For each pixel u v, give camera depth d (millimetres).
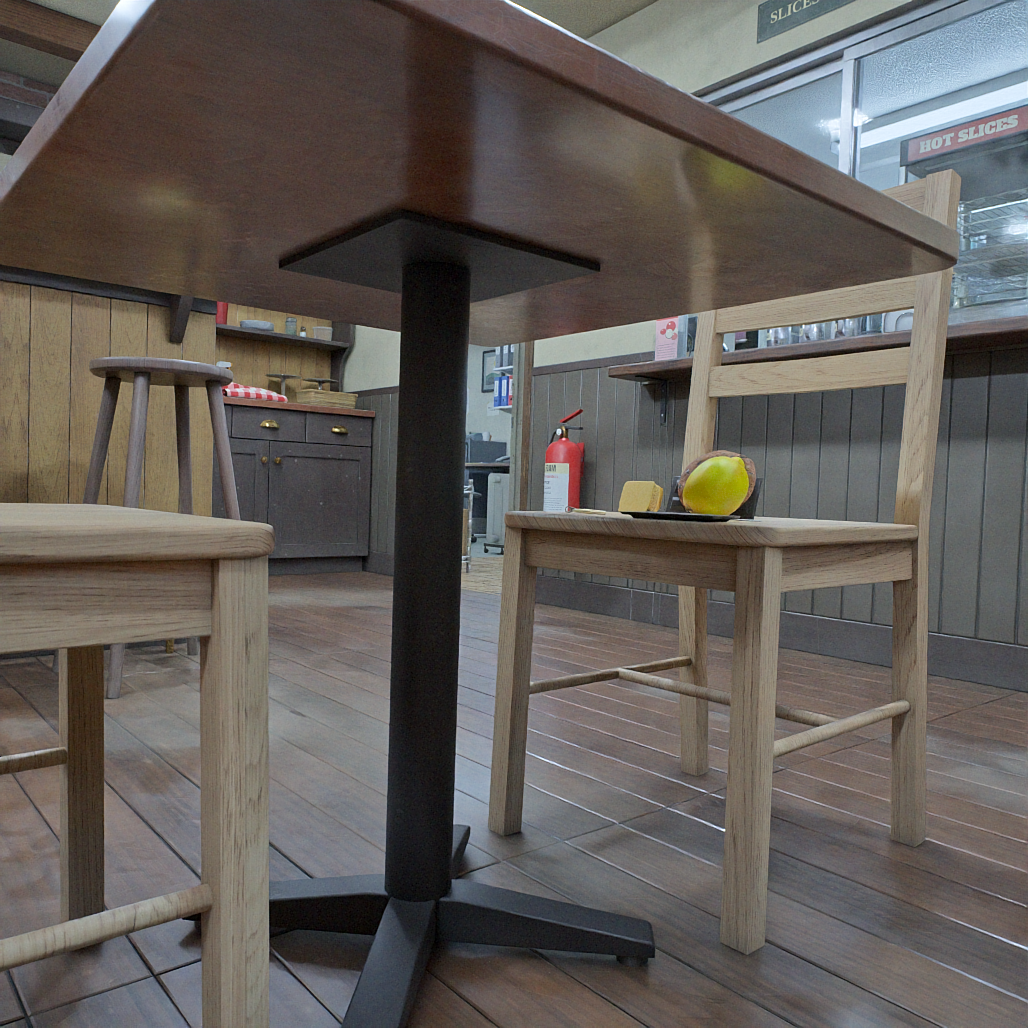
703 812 1311
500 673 1208
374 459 4762
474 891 903
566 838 1194
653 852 1158
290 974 842
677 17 3149
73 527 499
